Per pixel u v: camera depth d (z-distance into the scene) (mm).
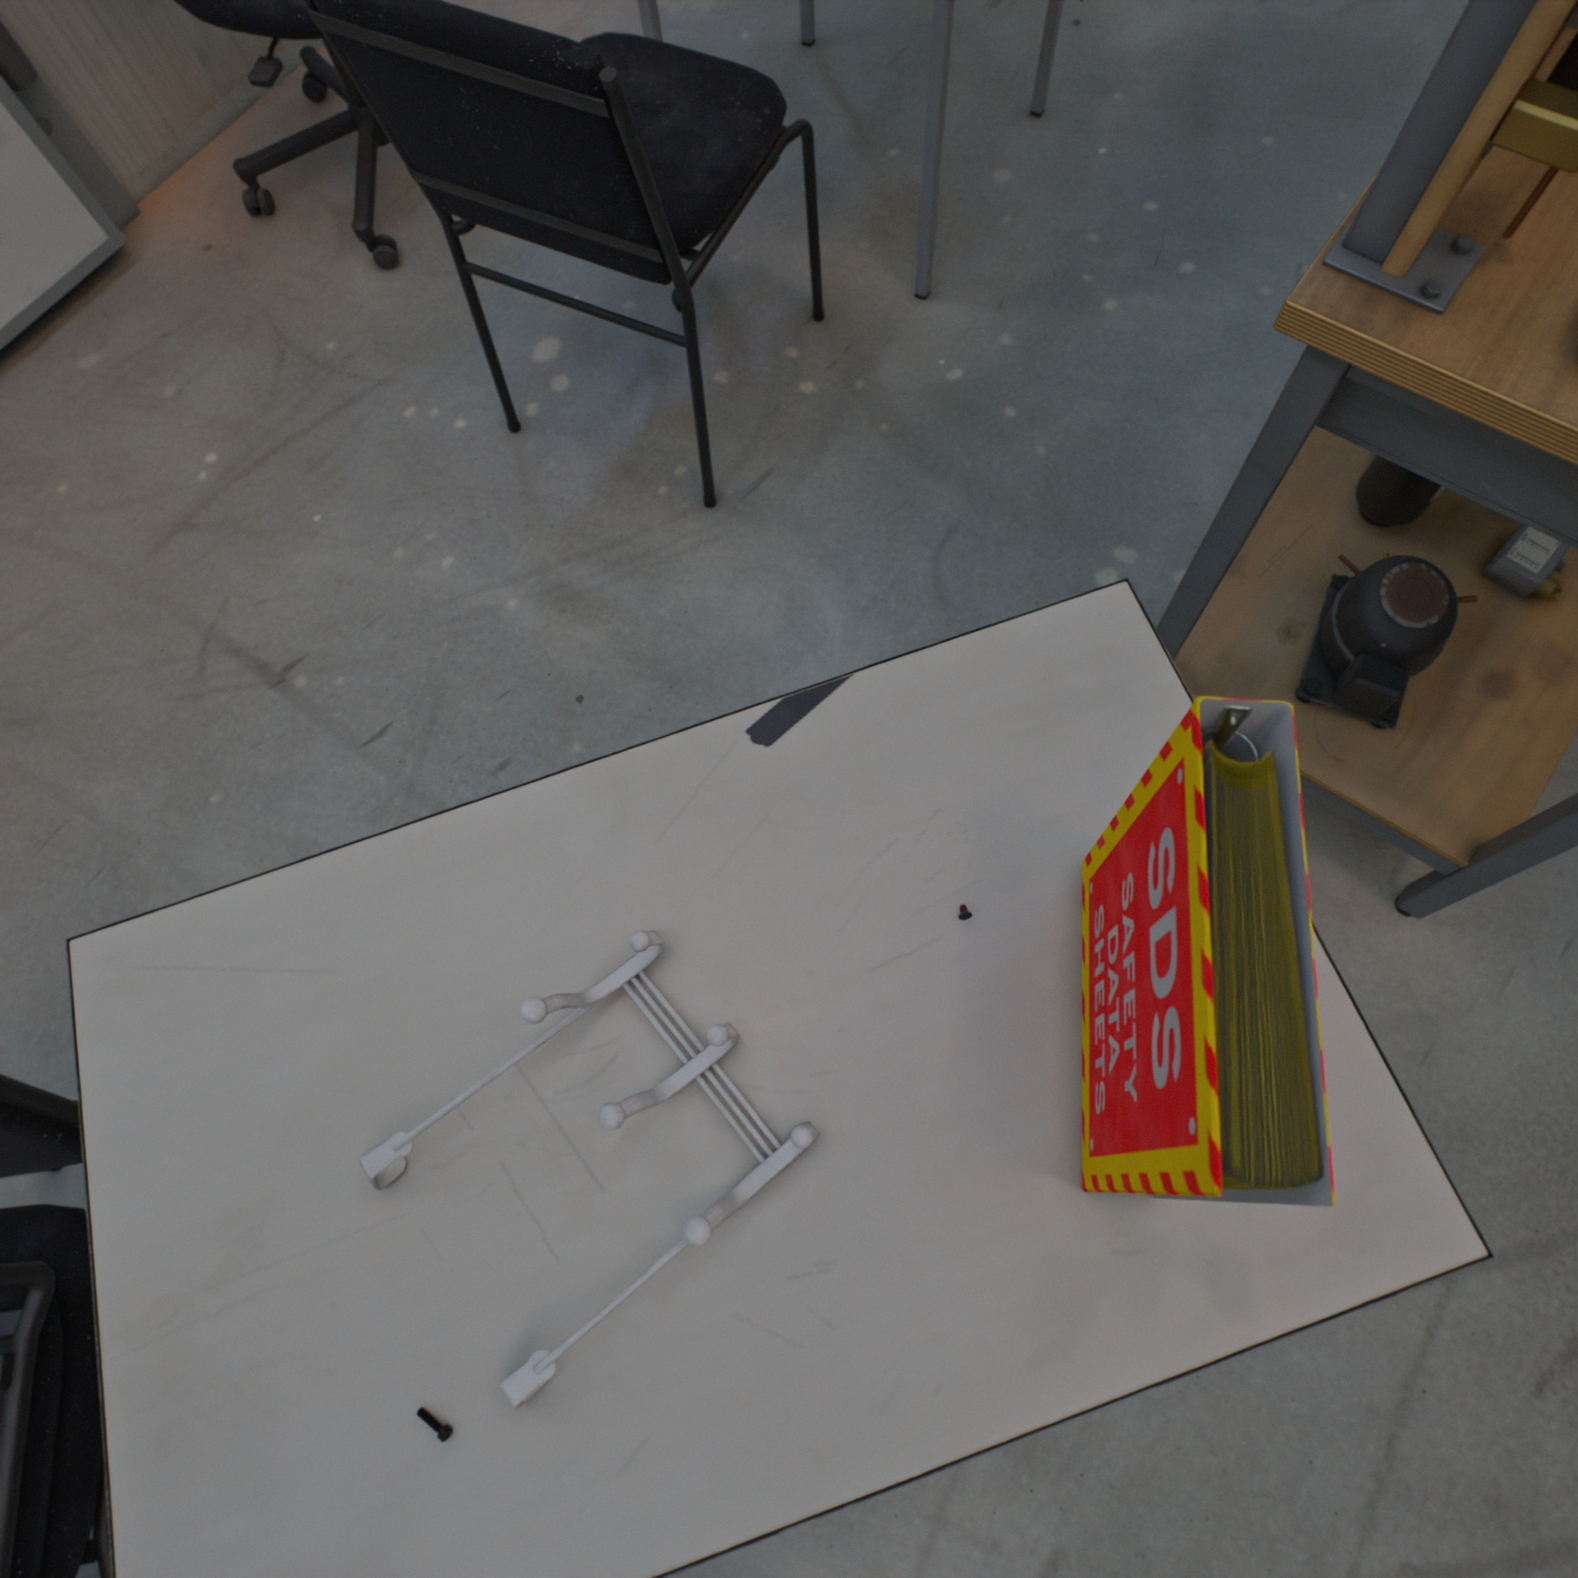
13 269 2025
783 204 2148
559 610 1837
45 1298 977
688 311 1515
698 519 1885
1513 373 807
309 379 2066
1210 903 544
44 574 1939
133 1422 759
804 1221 778
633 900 875
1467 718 1430
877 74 2267
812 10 2250
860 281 2060
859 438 1925
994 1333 743
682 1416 737
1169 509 1829
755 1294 762
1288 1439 1329
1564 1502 1289
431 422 2006
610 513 1903
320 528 1935
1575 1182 1412
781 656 1776
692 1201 788
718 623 1806
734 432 1949
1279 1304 737
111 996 874
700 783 908
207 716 1809
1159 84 2199
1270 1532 1296
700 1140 803
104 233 2122
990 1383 732
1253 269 2007
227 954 881
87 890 1707
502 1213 793
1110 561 1799
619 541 1880
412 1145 776
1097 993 765
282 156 2156
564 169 1319
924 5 2335
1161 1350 732
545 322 2077
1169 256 2032
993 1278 755
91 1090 847
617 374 2017
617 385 2007
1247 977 525
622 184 1294
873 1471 717
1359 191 2058
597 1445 734
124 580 1923
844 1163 790
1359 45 2198
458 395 2025
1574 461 807
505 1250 784
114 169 2204
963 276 2048
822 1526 1328
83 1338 1028
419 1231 792
